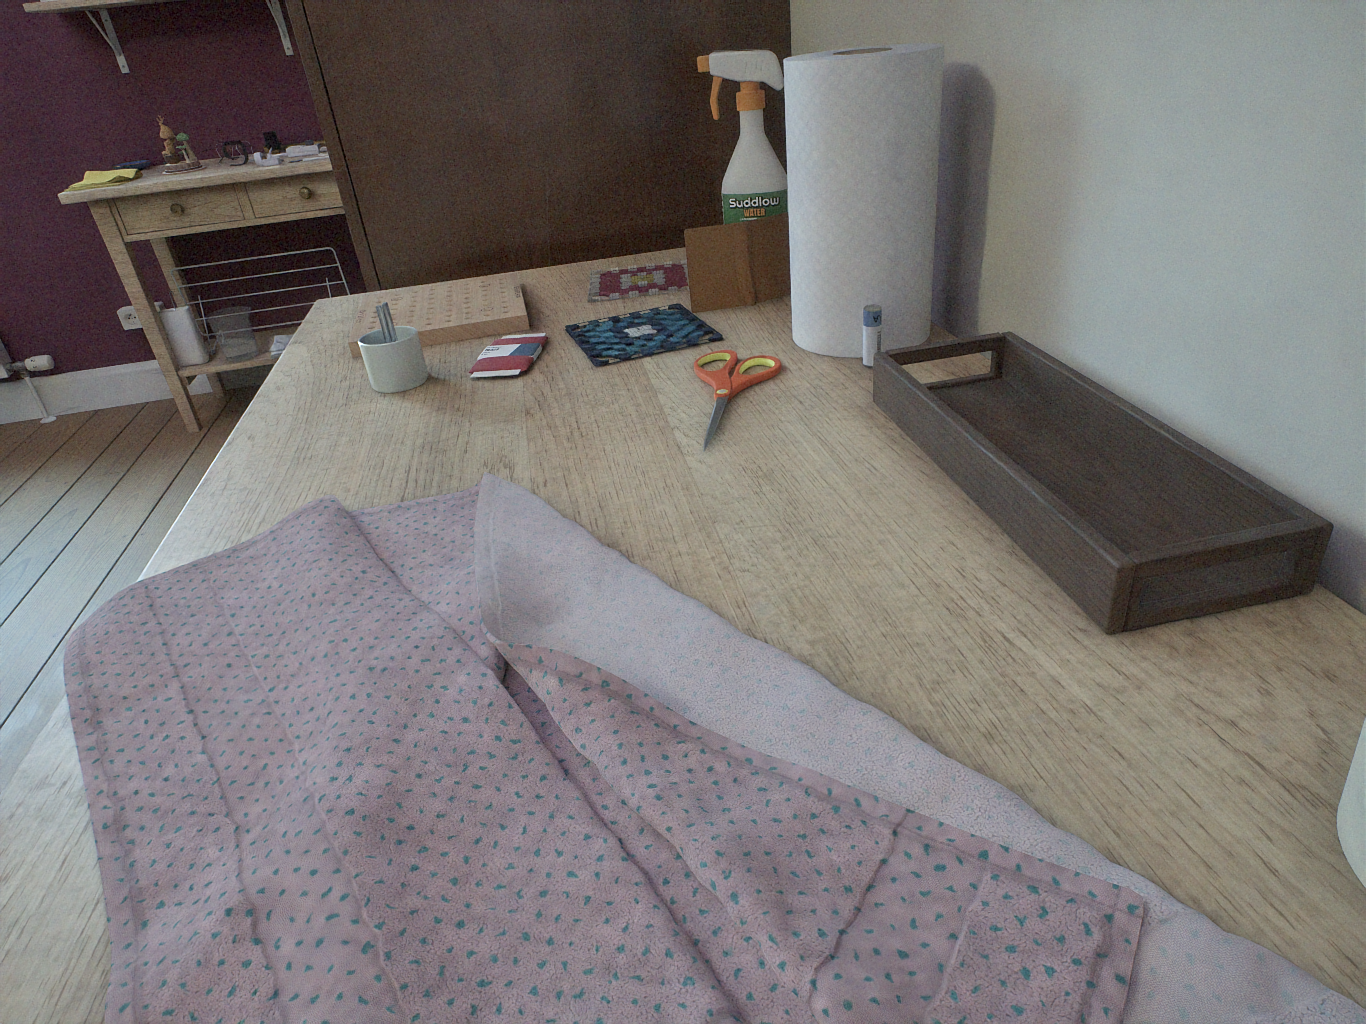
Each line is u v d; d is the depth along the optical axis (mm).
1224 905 292
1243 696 373
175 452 2674
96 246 2843
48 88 2616
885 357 638
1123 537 472
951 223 782
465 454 657
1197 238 496
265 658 457
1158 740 356
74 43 2575
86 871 350
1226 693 375
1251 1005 257
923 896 298
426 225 1145
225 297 2832
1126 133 538
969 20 693
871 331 710
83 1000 302
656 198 1183
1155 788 336
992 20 661
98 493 2470
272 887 315
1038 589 450
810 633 436
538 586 478
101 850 356
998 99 672
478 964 291
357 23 1024
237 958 295
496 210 1153
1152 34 503
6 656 1818
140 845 356
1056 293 642
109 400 3069
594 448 645
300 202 2536
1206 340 503
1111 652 404
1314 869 301
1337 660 386
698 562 501
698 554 508
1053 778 345
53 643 1843
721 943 295
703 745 366
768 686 390
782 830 323
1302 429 449
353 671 418
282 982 286
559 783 357
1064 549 436
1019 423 602
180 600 514
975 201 734
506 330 903
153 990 289
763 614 453
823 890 301
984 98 691
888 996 265
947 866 307
